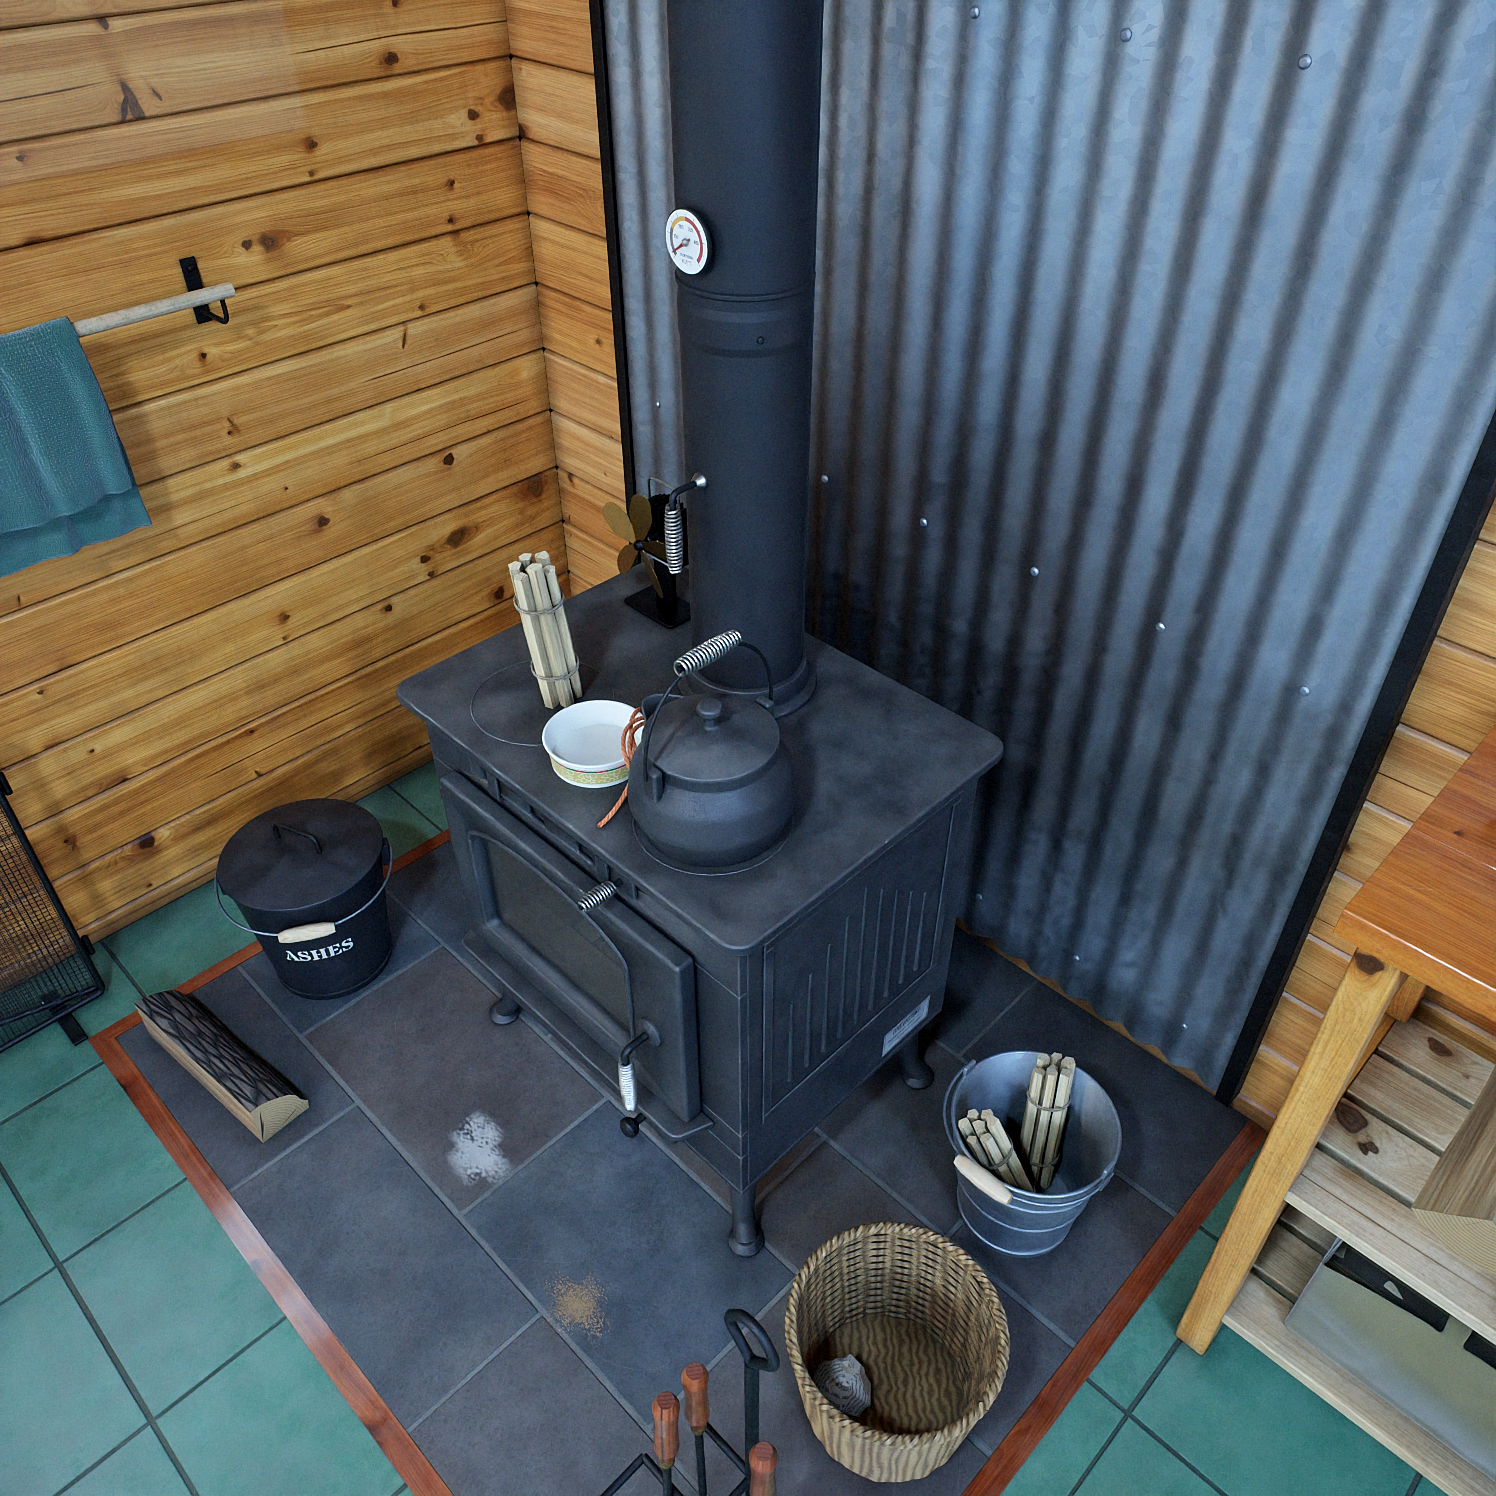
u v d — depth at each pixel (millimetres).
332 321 2099
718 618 1574
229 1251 1841
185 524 2072
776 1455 1064
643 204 1999
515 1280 1804
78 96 1685
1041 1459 1620
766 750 1393
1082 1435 1643
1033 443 1674
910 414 1802
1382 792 1571
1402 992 1623
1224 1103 1980
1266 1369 1710
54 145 1691
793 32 1160
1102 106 1391
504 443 2481
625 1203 1898
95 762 2150
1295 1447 1632
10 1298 1787
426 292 2203
